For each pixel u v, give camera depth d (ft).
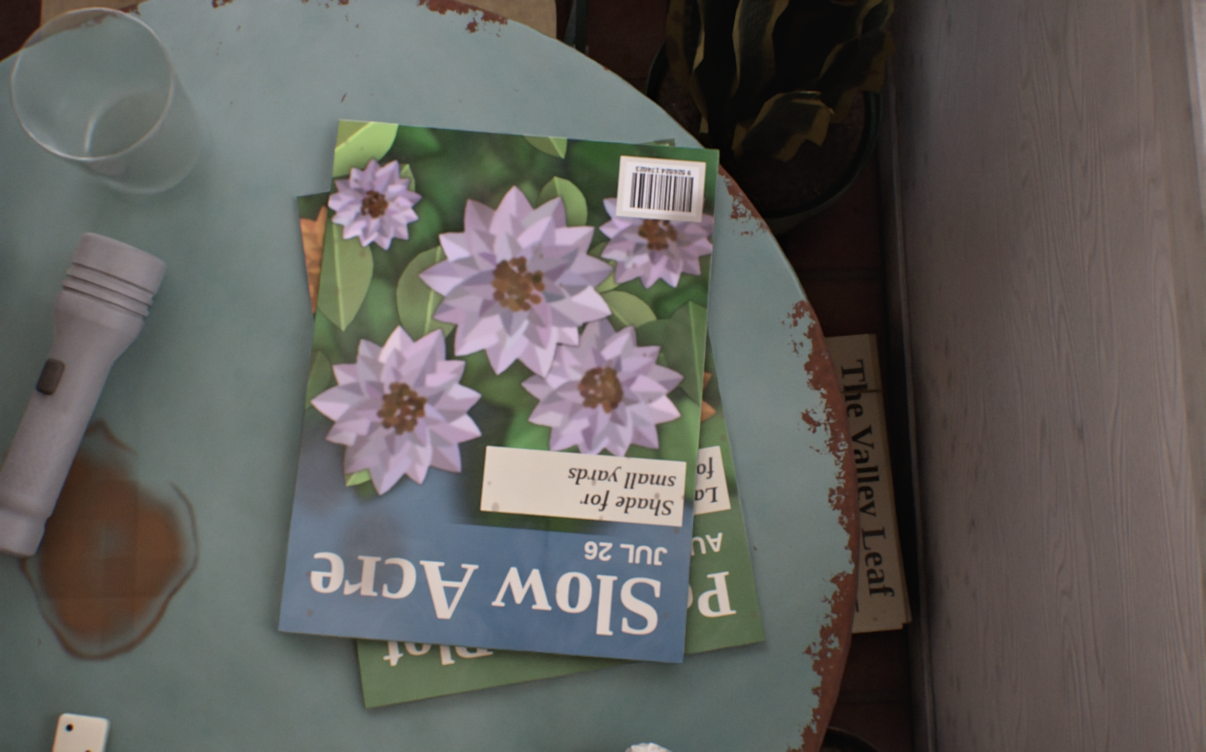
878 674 4.744
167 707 2.433
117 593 2.464
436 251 2.547
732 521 2.481
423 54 2.648
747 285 2.574
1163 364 2.626
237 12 2.659
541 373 2.509
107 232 2.582
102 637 2.453
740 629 2.448
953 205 4.120
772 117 3.714
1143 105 2.697
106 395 2.528
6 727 2.425
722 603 2.456
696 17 4.024
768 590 2.477
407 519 2.461
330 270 2.539
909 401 4.674
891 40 3.574
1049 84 3.242
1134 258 2.755
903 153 4.766
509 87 2.638
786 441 2.524
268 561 2.478
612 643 2.426
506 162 2.578
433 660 2.435
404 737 2.427
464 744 2.426
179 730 2.426
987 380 3.801
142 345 2.545
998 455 3.713
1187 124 2.257
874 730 4.713
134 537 2.482
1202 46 2.250
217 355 2.543
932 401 4.428
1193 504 2.508
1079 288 3.068
